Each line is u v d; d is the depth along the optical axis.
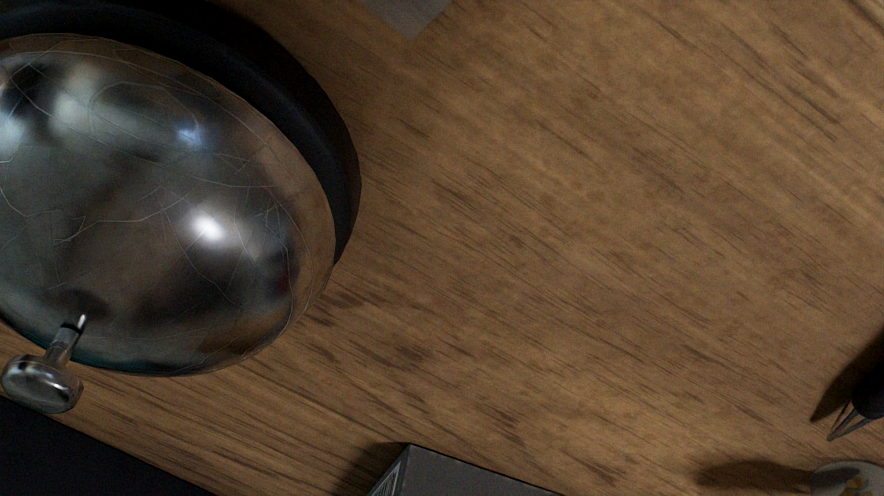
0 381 0.146
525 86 0.164
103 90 0.141
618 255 0.195
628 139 0.170
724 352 0.215
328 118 0.166
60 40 0.144
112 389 0.277
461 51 0.161
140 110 0.141
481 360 0.233
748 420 0.235
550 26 0.154
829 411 0.226
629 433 0.249
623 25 0.152
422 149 0.180
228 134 0.147
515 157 0.178
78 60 0.142
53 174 0.140
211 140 0.145
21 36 0.148
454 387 0.245
